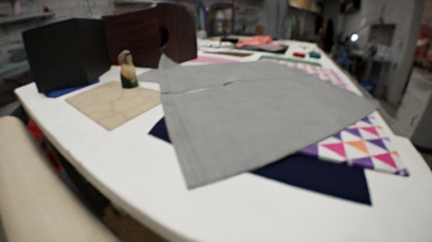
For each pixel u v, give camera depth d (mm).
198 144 169
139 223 696
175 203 112
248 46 861
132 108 245
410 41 1901
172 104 253
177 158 152
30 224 103
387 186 107
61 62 313
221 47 770
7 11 1009
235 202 114
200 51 757
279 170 140
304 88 308
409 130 1289
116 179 127
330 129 182
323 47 7418
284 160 150
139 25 422
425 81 1075
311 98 265
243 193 121
